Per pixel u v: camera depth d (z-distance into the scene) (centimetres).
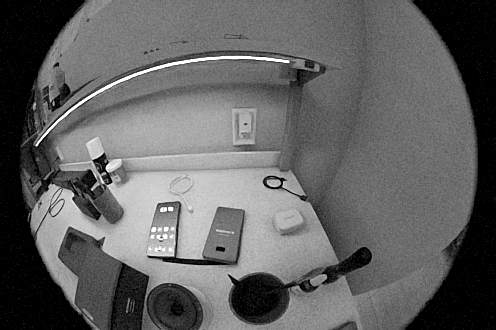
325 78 34.8
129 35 17.8
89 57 14.1
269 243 24.2
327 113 42.0
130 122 34.8
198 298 11.4
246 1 19.6
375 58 24.7
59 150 25.1
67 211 15.5
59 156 25.5
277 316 7.6
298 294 14.6
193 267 18.7
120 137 36.7
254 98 37.6
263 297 14.5
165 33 21.9
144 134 38.3
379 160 34.0
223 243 22.5
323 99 39.0
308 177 58.5
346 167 52.9
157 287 10.7
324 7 19.2
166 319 6.8
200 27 23.3
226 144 45.0
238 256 21.7
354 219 45.0
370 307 27.3
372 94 32.6
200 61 20.7
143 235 22.1
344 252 46.5
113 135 35.4
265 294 13.7
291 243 24.0
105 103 27.9
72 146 30.1
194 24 22.4
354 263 10.2
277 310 9.4
